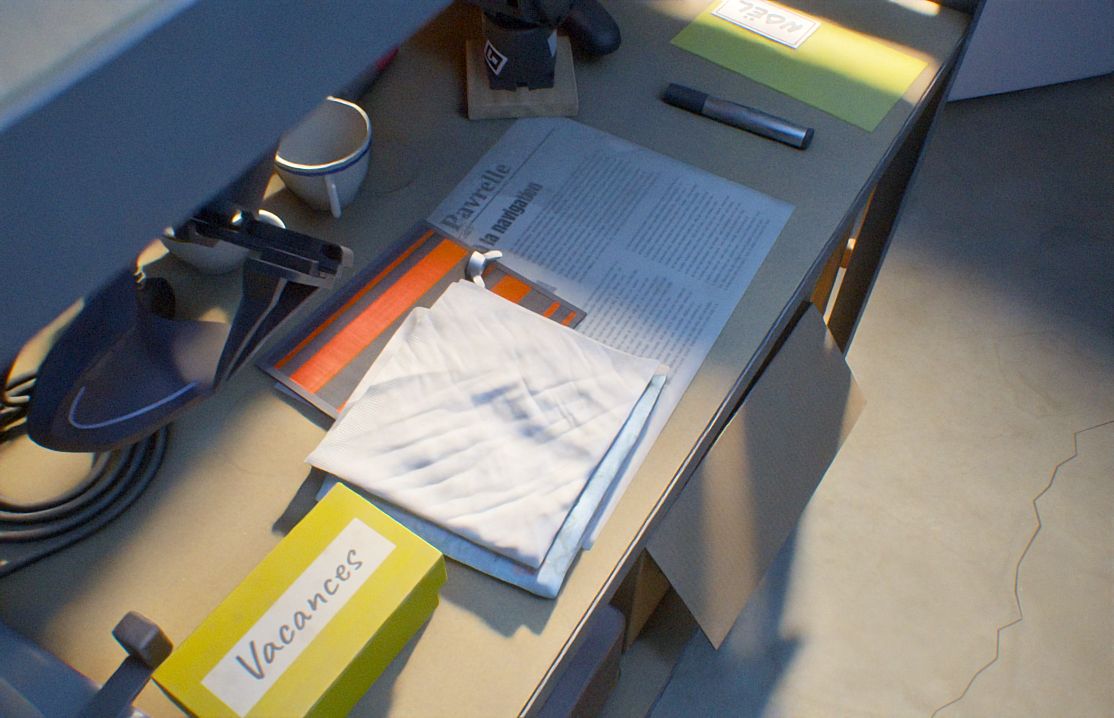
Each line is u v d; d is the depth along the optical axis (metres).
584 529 0.602
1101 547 1.440
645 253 0.762
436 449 0.633
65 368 0.515
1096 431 1.561
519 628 0.581
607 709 1.209
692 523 1.071
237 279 0.739
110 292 0.527
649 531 0.640
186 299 0.727
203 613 0.584
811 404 1.214
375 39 0.174
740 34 0.930
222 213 0.532
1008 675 1.325
